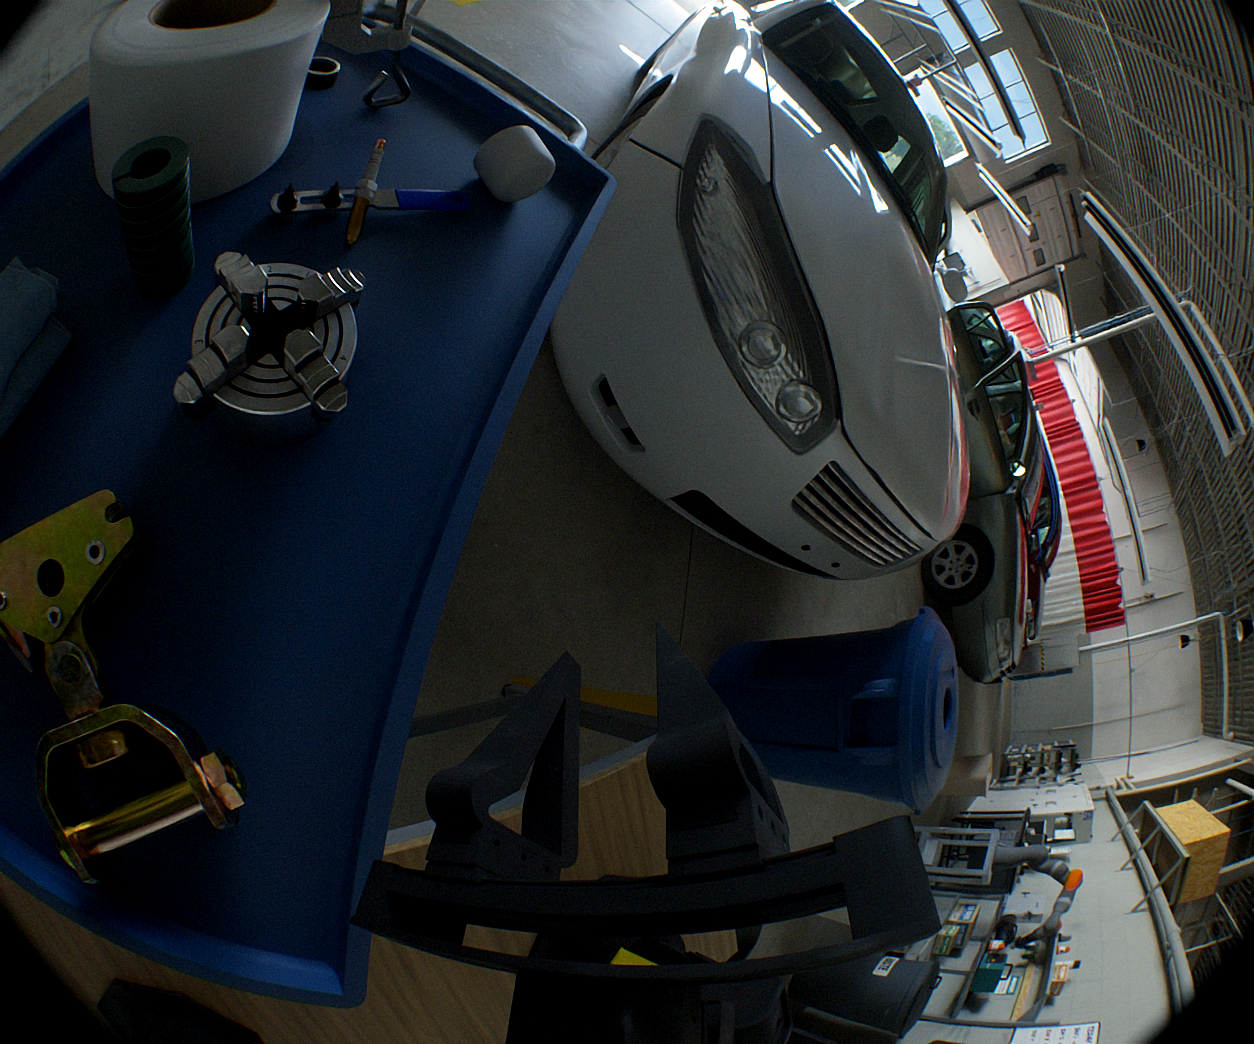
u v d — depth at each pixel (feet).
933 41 15.171
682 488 3.255
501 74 1.109
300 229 0.656
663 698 0.372
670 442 2.943
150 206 0.298
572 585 3.907
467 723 2.562
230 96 0.356
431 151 0.906
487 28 5.245
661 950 1.022
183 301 0.486
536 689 0.477
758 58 2.977
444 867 0.277
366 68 0.801
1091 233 21.726
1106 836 7.013
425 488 0.743
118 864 0.179
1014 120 10.709
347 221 0.729
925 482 3.235
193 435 0.486
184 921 0.210
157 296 0.444
